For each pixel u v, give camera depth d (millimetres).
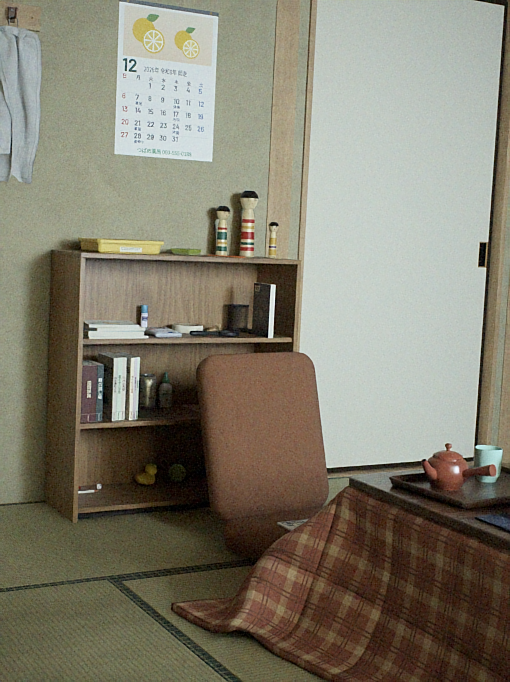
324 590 2542
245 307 3982
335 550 2552
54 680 2310
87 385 3549
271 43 4026
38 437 3764
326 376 4365
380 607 2425
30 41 3543
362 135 4318
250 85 4004
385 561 2441
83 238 3607
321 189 4255
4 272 3642
